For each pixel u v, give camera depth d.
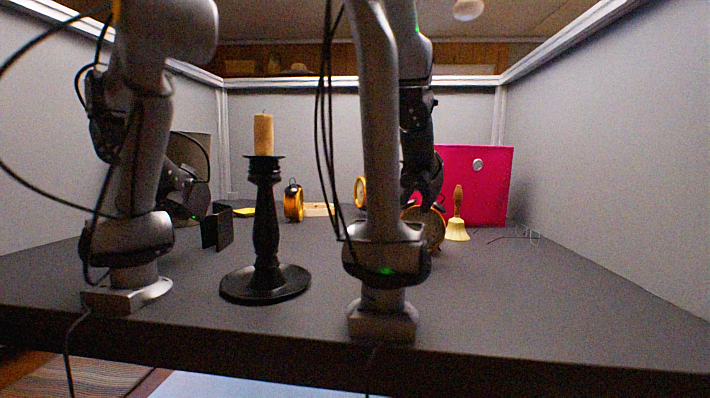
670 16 0.514
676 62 0.501
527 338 0.392
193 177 0.612
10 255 0.648
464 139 1.354
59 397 1.317
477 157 0.962
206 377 1.173
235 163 1.513
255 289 0.513
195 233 0.867
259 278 0.517
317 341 0.382
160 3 0.243
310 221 1.057
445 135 1.362
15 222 0.668
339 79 1.345
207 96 1.369
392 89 0.319
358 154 1.427
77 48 0.787
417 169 0.600
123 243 0.437
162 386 1.119
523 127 1.100
